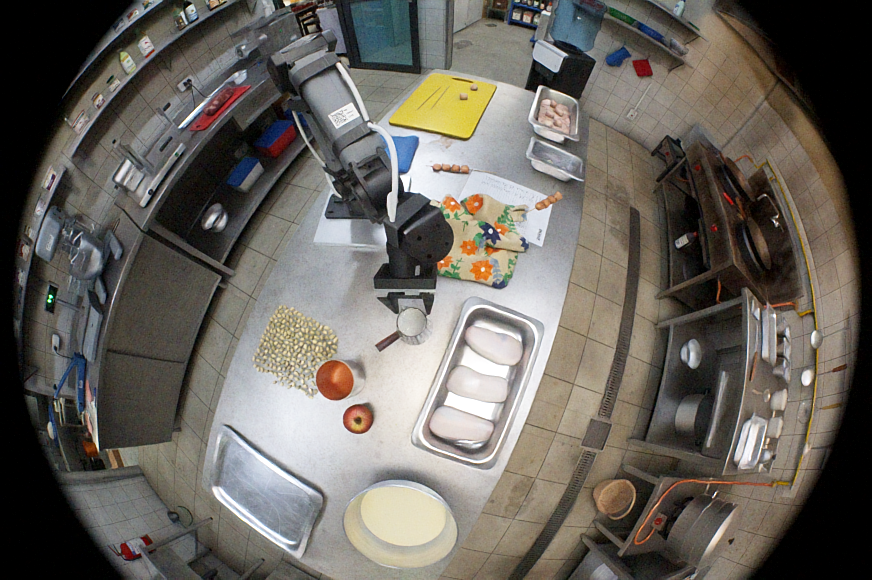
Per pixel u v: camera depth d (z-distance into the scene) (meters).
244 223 1.372
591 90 1.678
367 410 0.441
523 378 0.460
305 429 0.463
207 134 0.787
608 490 1.064
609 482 1.027
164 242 0.920
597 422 1.223
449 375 0.487
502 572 0.930
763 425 0.376
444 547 0.337
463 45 2.439
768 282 0.689
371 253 0.574
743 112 0.657
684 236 1.230
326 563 0.356
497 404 0.481
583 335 1.364
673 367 1.098
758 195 0.754
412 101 0.729
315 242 0.566
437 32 1.674
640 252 1.525
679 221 1.413
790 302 0.426
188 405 1.193
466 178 0.636
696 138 1.170
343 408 0.479
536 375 0.499
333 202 0.585
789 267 0.482
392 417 0.476
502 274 0.538
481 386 0.475
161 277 0.868
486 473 0.442
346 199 0.510
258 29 0.763
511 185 0.630
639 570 0.646
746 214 0.859
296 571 0.825
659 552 0.636
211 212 1.305
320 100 0.230
